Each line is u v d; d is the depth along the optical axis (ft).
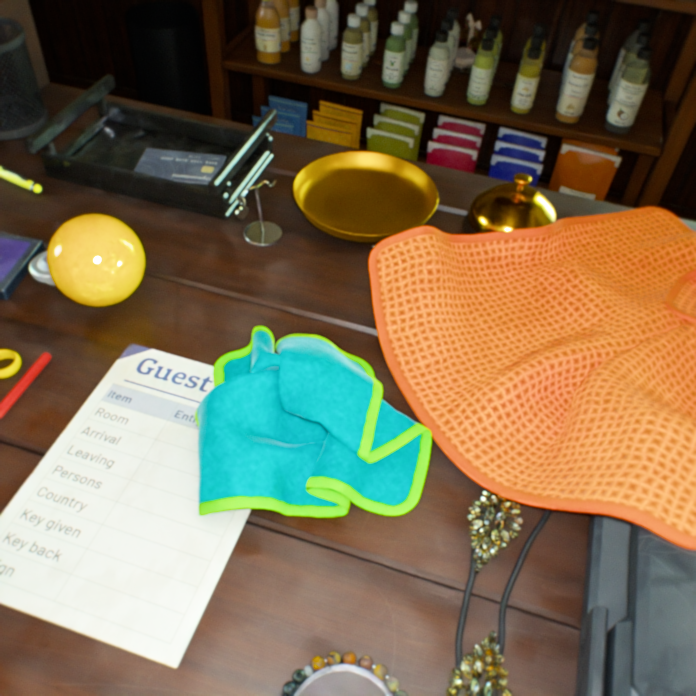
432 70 5.343
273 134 2.538
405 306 1.822
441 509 1.502
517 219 2.029
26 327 1.809
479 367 1.780
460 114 5.425
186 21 6.568
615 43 5.724
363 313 1.911
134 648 1.267
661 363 1.705
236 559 1.399
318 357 1.613
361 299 1.950
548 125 5.289
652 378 1.672
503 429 1.628
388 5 6.089
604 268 2.084
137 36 6.133
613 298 1.926
